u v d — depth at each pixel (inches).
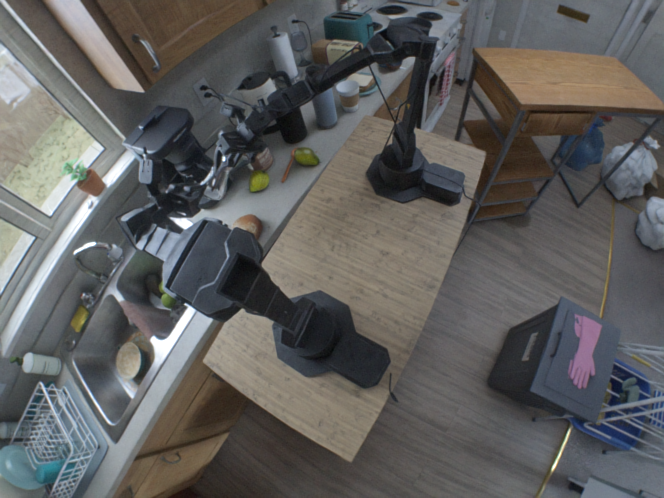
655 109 31.03
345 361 22.79
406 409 53.30
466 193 30.24
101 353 35.44
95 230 33.21
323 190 33.17
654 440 30.06
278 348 25.78
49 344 30.06
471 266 64.25
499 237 66.10
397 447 50.03
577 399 30.08
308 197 33.06
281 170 37.77
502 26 85.94
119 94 27.73
